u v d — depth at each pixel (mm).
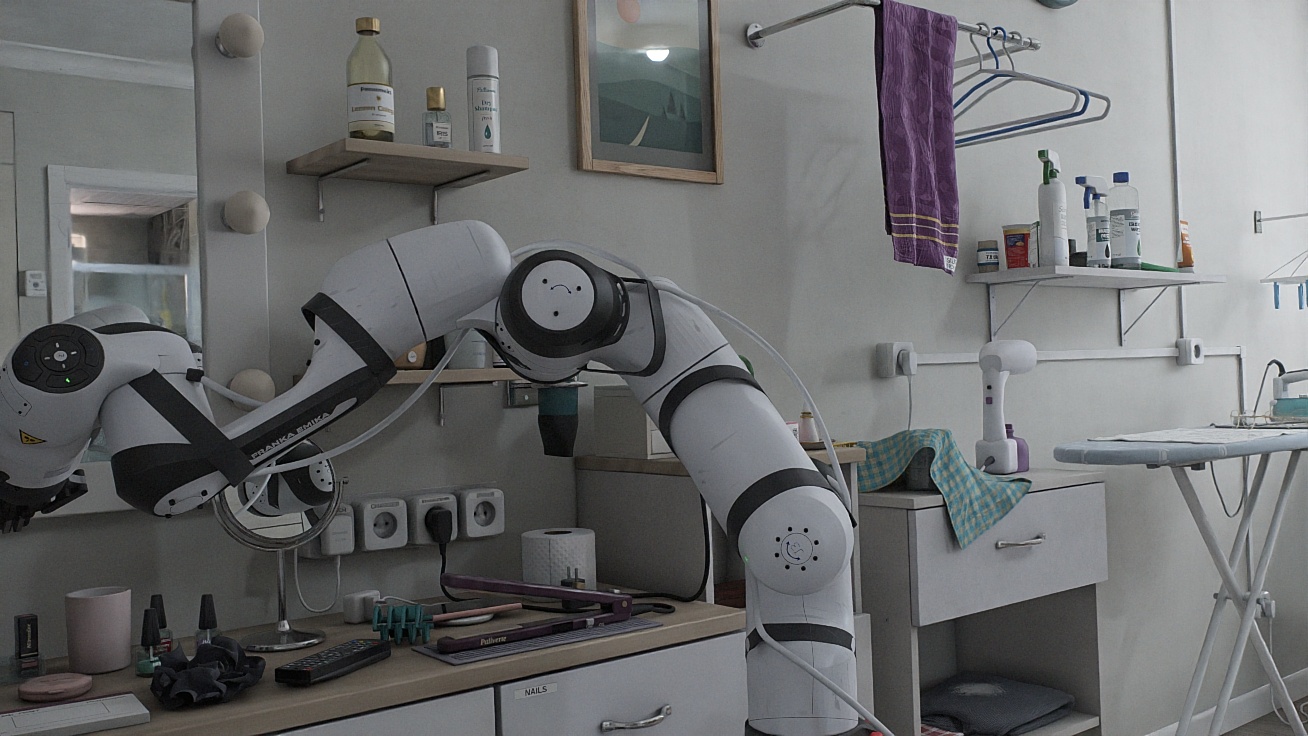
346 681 1356
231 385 1611
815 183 2469
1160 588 3299
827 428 2470
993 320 2834
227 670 1348
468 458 1932
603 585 1930
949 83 2292
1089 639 2438
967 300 2784
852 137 2546
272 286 1735
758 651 1179
